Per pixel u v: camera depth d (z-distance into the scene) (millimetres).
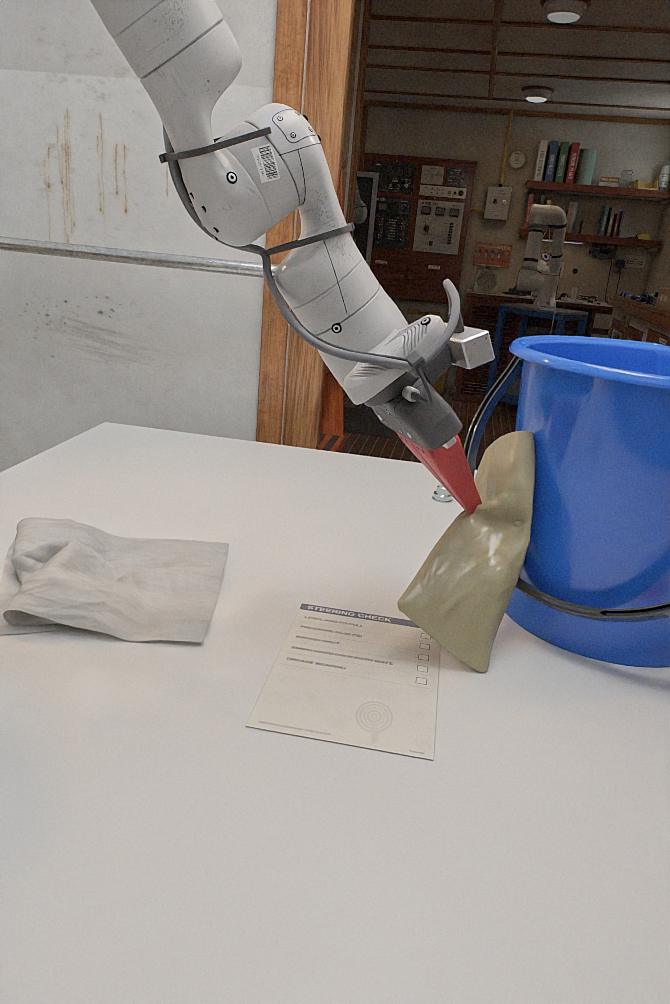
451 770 514
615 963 385
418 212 5425
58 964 358
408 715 567
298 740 530
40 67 1283
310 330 582
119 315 1404
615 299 3531
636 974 380
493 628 642
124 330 1412
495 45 3318
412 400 584
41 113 1308
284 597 735
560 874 436
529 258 4746
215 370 1406
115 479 1021
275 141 512
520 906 413
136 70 483
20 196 1363
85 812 449
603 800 499
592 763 535
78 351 1443
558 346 776
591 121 5138
